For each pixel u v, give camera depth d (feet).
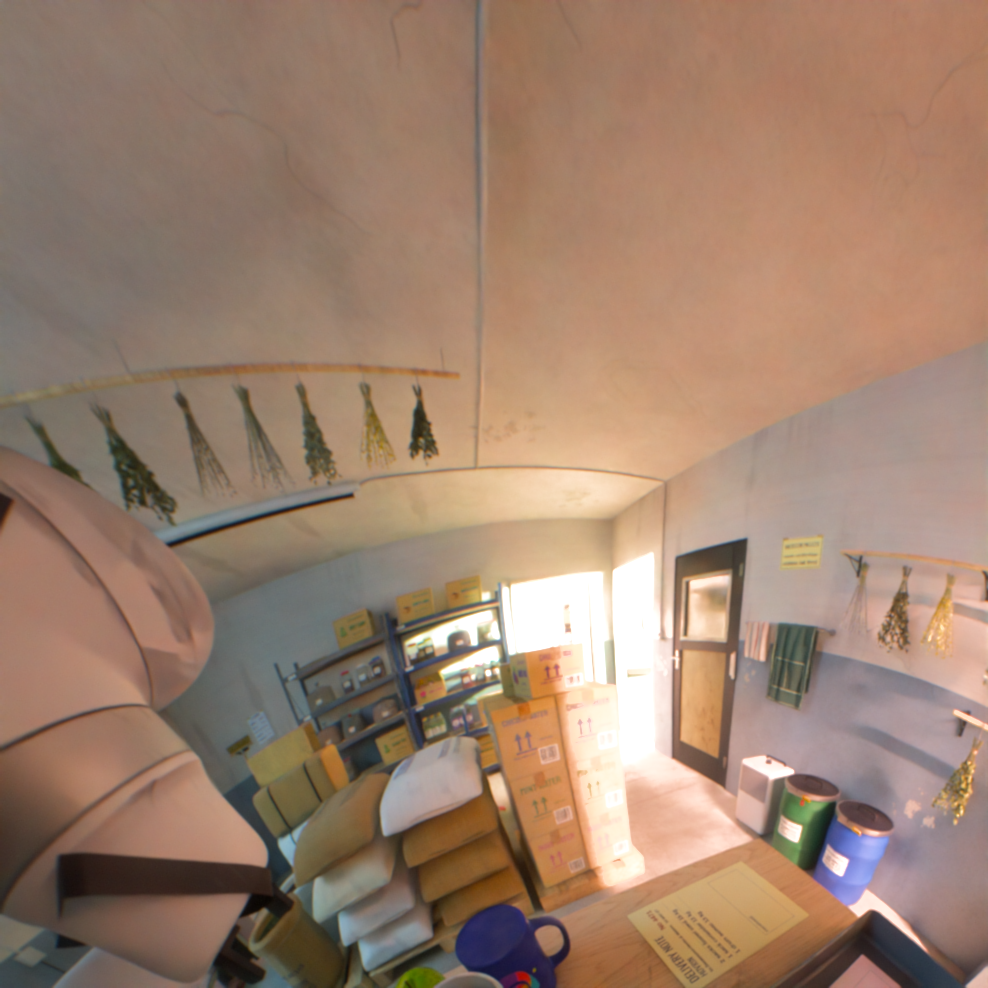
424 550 3.262
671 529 4.574
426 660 5.374
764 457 2.020
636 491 3.863
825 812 5.306
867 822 4.674
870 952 1.345
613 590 7.765
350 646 3.436
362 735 5.371
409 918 3.872
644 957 1.286
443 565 4.015
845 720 4.774
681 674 7.644
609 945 1.314
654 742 10.480
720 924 1.416
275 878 5.479
